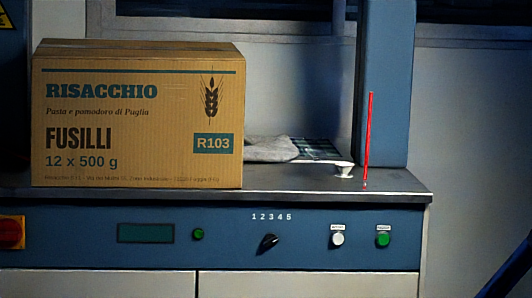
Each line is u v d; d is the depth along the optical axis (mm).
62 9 2703
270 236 2235
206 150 2185
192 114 2169
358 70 2475
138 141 2167
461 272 2922
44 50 2202
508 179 2887
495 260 2925
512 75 2837
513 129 2864
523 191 2897
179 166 2185
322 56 2783
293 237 2248
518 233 2917
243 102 2176
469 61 2820
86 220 2202
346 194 2221
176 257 2233
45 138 2147
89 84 2137
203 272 2242
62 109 2140
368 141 2230
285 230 2244
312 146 2662
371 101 2214
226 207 2224
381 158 2452
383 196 2229
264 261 2251
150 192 2183
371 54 2407
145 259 2228
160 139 2171
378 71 2416
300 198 2214
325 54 2783
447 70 2819
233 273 2248
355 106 2506
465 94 2835
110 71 2137
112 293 2232
